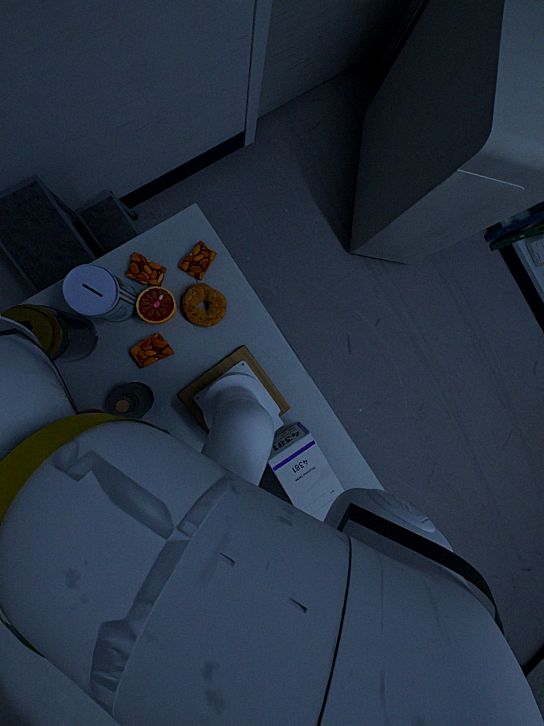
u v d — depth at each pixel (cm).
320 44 130.0
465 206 100.7
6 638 39.4
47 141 87.6
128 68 83.1
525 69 75.1
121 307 48.4
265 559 8.8
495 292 177.3
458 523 172.7
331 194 157.7
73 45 70.9
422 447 168.2
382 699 6.8
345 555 9.7
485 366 176.0
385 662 7.2
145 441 11.5
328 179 157.4
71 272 44.2
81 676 8.0
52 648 8.2
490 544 176.9
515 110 74.5
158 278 54.7
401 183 113.0
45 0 61.3
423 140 101.8
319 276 156.5
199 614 7.7
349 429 159.9
